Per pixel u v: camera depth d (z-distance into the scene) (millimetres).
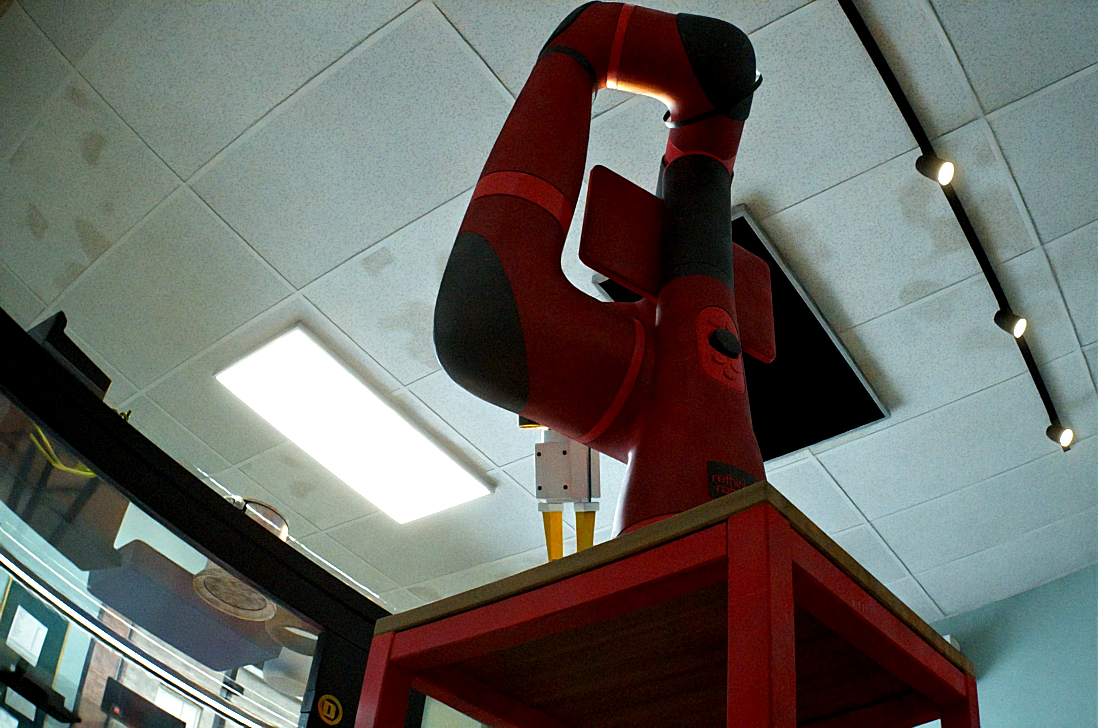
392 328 3521
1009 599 4657
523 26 2657
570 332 881
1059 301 3215
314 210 3159
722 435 792
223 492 4422
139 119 2929
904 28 2570
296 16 2659
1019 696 4214
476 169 3007
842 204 3006
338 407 3813
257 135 2958
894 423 3713
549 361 870
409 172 3029
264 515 1063
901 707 697
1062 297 3206
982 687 4394
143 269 3408
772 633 460
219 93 2852
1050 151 2798
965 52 2600
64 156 3048
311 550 4713
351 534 4555
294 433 3964
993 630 4591
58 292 3541
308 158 3012
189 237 3279
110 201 3183
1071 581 4476
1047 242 3042
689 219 1027
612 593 553
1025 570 4484
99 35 2703
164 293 3488
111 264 3403
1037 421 3671
